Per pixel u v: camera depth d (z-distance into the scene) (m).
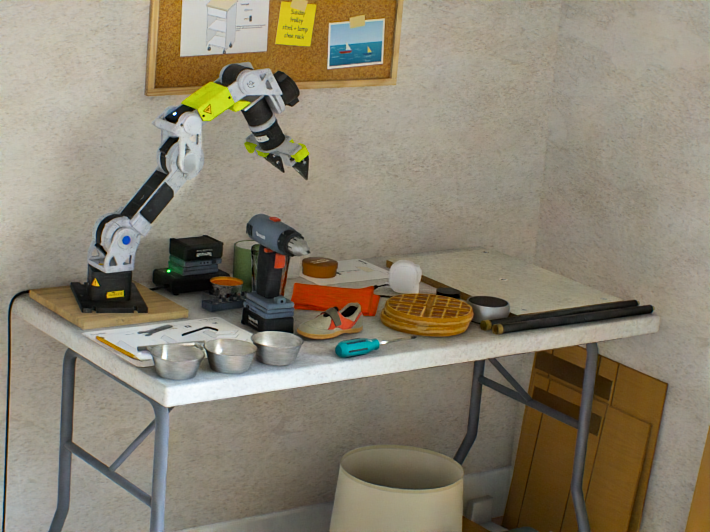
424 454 4.361
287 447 4.360
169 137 3.769
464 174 4.456
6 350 3.866
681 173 4.230
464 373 4.621
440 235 4.462
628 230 4.382
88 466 4.056
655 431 4.346
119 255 3.716
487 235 4.548
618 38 4.350
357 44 4.168
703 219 4.189
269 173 4.132
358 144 4.253
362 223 4.317
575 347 4.553
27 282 3.854
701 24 4.139
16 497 3.970
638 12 4.291
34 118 3.767
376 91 4.243
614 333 3.967
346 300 3.930
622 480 4.411
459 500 4.203
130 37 3.845
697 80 4.165
